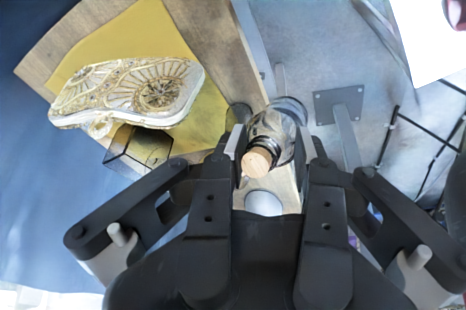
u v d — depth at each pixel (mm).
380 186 73
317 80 1128
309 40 929
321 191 66
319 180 79
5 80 355
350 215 86
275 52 1011
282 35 926
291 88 1201
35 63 232
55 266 399
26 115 383
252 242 58
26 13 370
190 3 177
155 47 219
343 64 1013
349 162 1020
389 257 63
